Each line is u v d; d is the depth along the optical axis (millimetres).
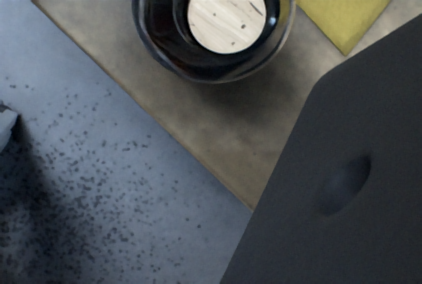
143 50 262
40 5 257
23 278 1081
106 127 1053
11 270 1077
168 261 1094
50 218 1065
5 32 1018
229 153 271
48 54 1029
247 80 267
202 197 1082
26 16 1017
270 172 274
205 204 1084
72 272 1085
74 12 258
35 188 1055
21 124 1042
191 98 267
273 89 269
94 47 261
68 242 1073
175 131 268
